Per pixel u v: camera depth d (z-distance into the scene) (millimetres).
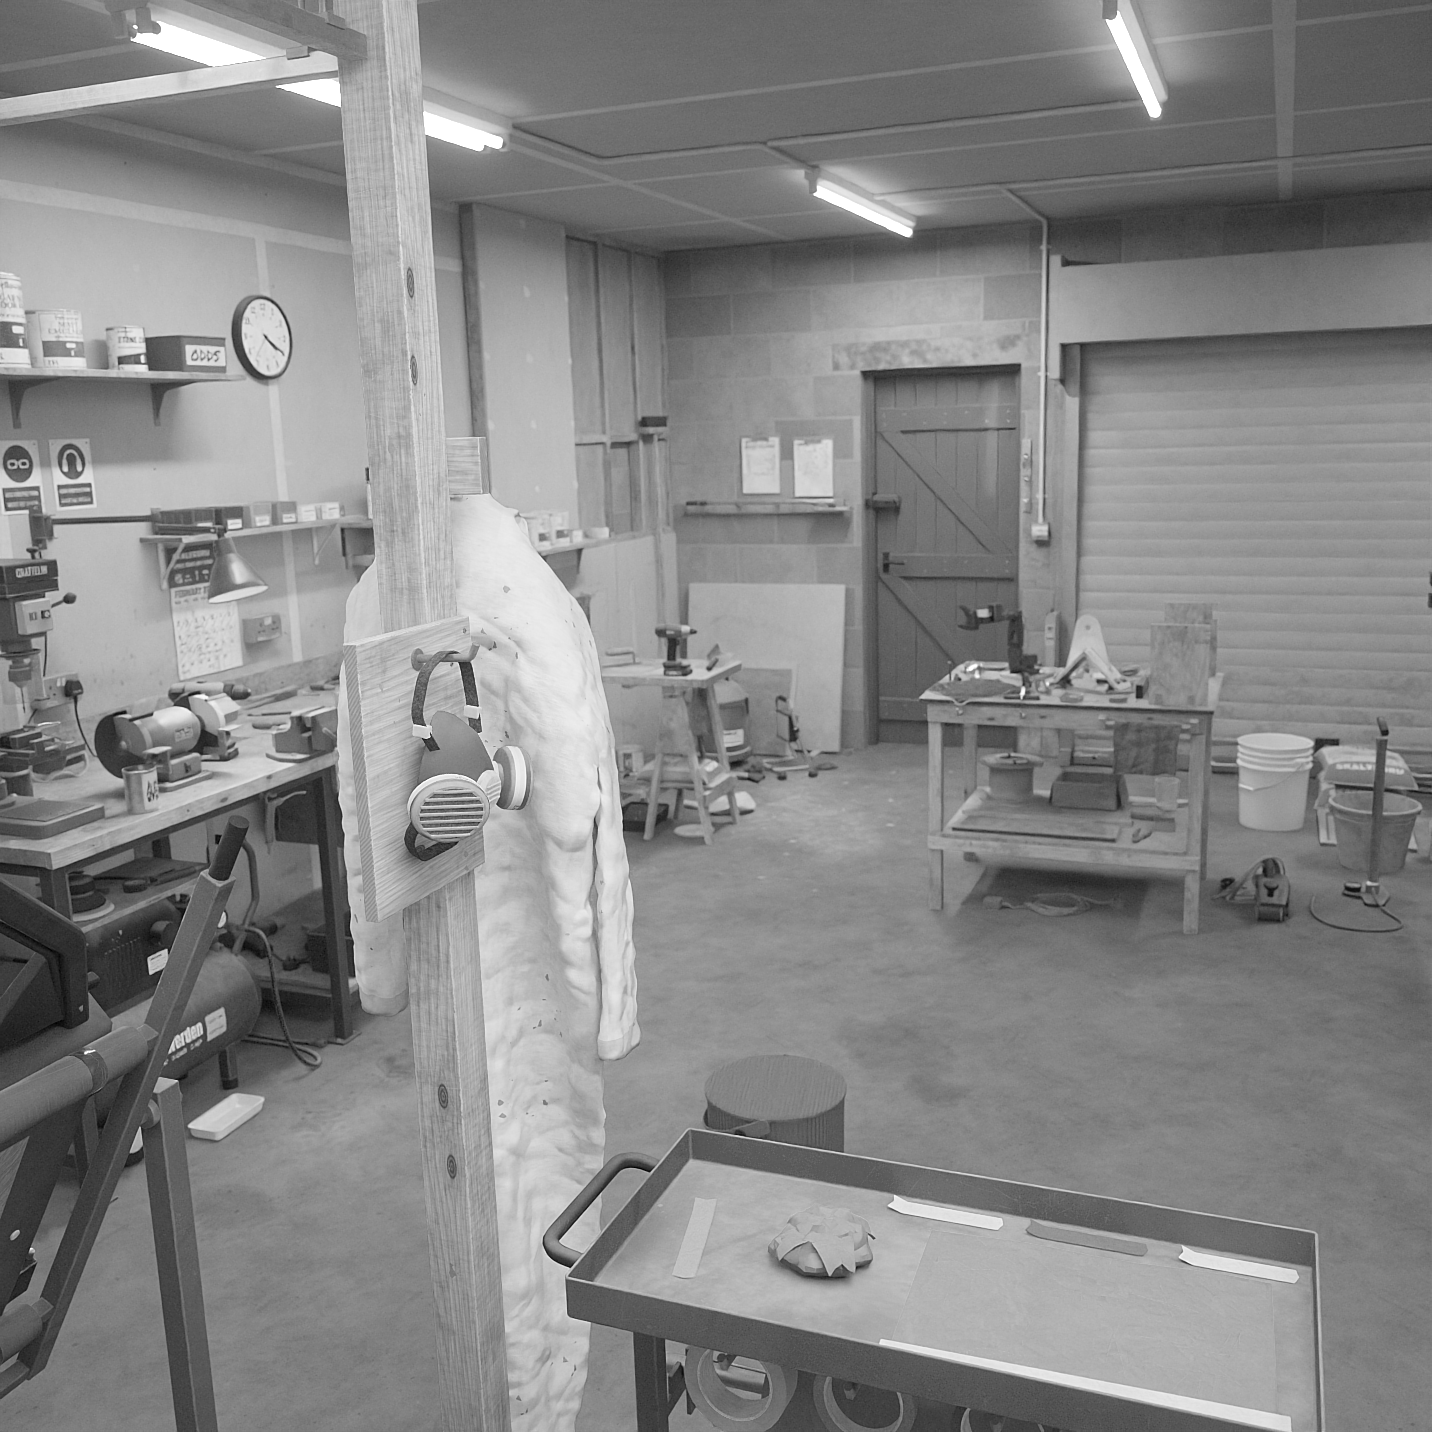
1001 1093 3804
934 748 5128
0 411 3861
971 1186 1559
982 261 7111
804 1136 3007
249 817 4879
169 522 4354
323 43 1542
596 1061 1959
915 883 5546
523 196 5790
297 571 5060
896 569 7737
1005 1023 4242
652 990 4576
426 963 1837
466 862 1805
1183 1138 3538
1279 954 4708
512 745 1892
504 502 6229
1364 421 6590
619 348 7294
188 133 4407
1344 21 3548
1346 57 3917
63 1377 2767
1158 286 6554
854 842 6112
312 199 5046
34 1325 1915
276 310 4854
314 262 5072
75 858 3210
